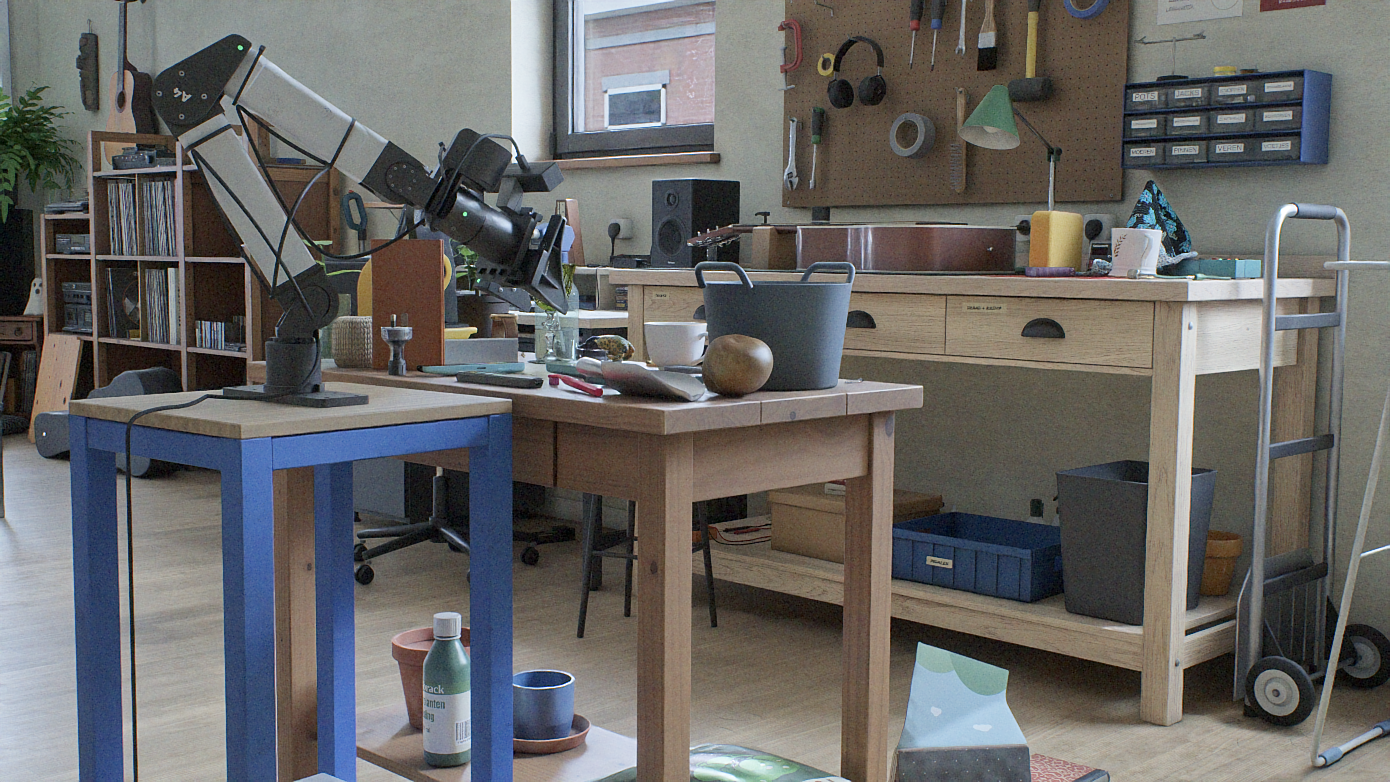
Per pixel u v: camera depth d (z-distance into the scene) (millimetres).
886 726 2011
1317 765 2794
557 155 5537
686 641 1736
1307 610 3342
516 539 4541
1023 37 3891
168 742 2902
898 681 3350
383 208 5773
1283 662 3036
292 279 1695
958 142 4004
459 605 4029
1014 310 3240
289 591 2290
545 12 5486
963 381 4115
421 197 1772
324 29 6240
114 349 7026
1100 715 3118
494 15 5449
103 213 6918
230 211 1731
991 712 2514
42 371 7281
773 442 1824
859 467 1941
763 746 2902
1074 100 3799
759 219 4605
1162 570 3032
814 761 2820
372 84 6020
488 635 1820
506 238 1845
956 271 3445
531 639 3684
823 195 4390
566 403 1766
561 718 2261
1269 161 3343
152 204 6553
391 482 4988
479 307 2412
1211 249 3594
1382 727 2993
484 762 1840
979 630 3370
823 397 1834
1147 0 3671
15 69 8249
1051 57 3837
